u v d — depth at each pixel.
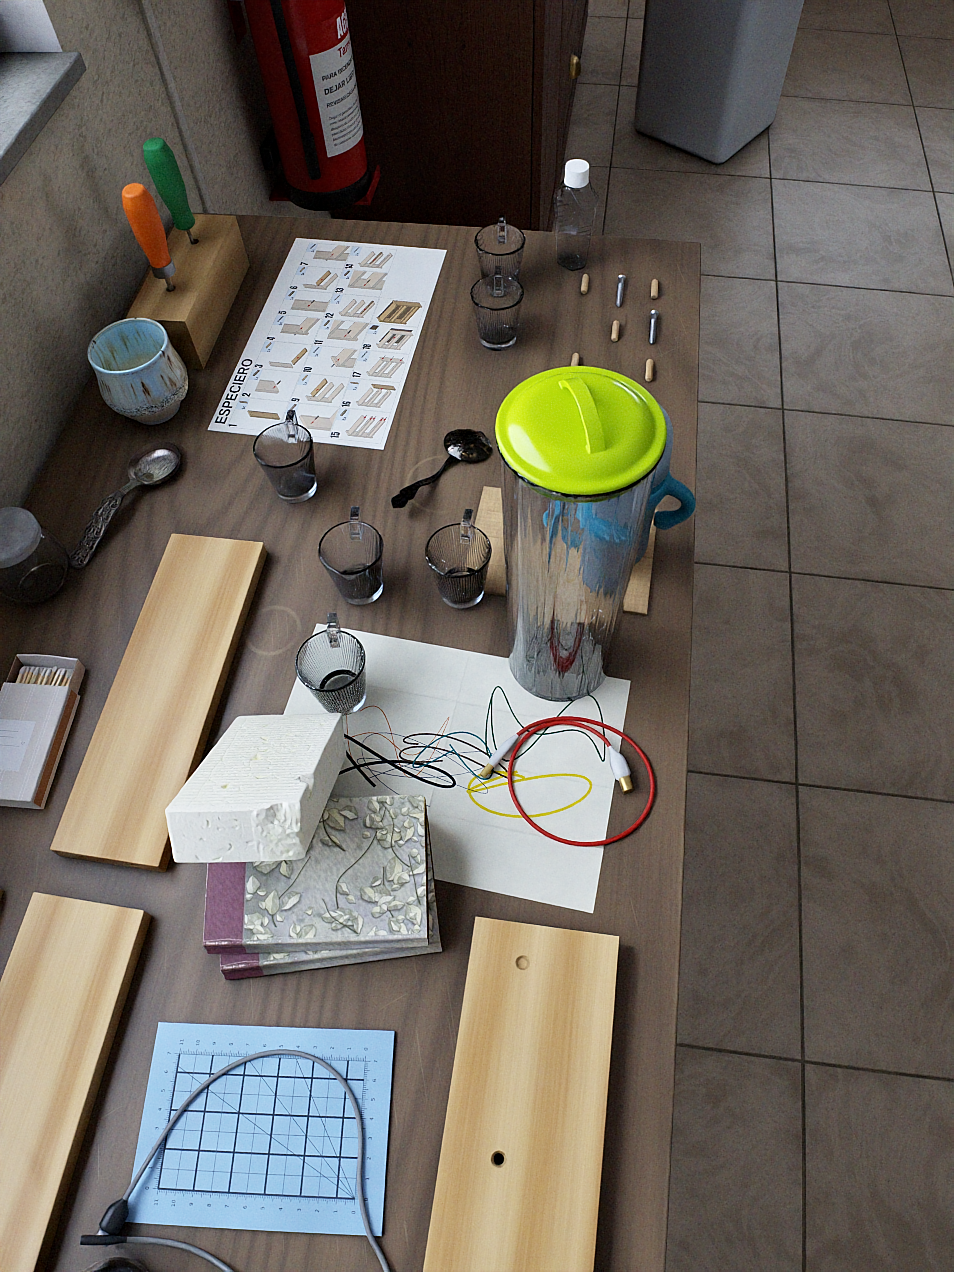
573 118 2.596
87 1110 0.620
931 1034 1.318
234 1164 0.606
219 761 0.664
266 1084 0.632
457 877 0.707
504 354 1.007
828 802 1.510
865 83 2.665
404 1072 0.636
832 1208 1.208
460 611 0.834
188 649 0.802
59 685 0.799
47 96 0.853
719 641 1.677
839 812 1.501
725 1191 1.224
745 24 2.114
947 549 1.768
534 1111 0.605
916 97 2.620
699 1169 1.240
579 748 0.760
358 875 0.666
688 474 0.910
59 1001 0.650
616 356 1.000
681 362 0.992
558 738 0.766
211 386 0.997
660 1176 0.597
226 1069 0.634
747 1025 1.335
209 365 1.015
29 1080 0.623
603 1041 0.626
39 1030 0.640
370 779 0.752
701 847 1.479
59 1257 0.581
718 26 2.156
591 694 0.786
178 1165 0.606
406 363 1.004
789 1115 1.270
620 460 0.528
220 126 1.286
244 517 0.900
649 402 0.559
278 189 1.511
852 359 2.048
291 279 1.087
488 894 0.700
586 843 0.714
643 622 0.822
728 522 1.818
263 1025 0.655
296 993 0.666
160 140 0.913
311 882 0.665
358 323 1.041
